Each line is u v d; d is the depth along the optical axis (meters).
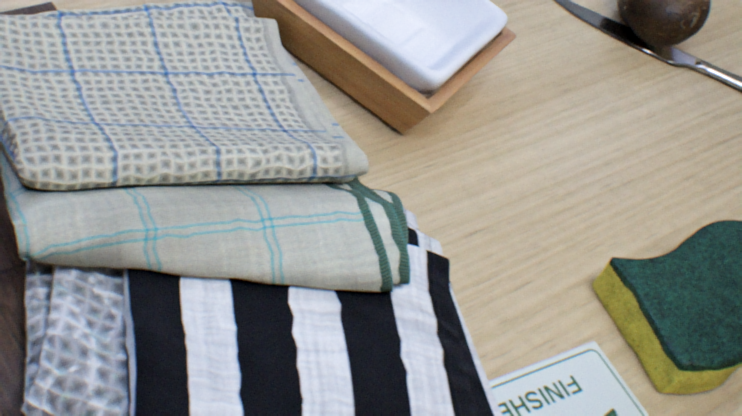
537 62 0.774
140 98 0.606
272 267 0.543
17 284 0.545
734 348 0.618
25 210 0.527
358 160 0.597
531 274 0.647
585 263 0.665
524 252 0.656
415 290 0.580
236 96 0.632
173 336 0.514
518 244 0.659
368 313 0.559
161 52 0.642
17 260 0.553
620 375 0.618
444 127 0.705
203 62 0.645
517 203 0.680
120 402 0.497
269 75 0.654
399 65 0.661
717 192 0.741
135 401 0.486
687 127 0.776
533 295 0.637
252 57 0.662
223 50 0.658
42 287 0.534
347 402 0.522
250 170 0.574
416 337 0.560
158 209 0.536
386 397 0.530
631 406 0.600
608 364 0.614
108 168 0.545
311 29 0.676
